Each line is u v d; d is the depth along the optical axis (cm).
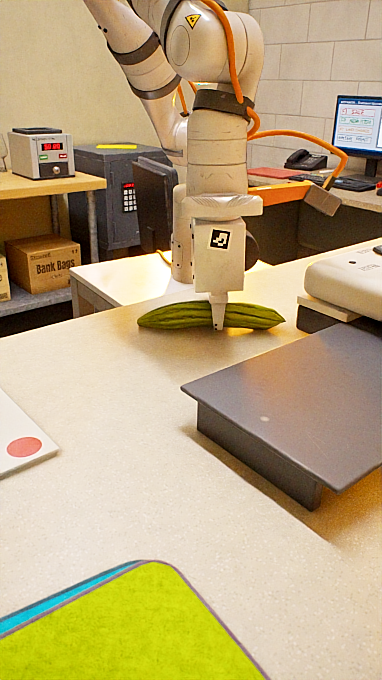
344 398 48.9
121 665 29.6
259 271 94.2
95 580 34.9
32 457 45.8
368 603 34.2
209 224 62.4
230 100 58.0
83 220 305.7
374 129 275.7
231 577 35.8
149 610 32.7
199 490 43.4
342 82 310.0
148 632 31.4
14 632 31.3
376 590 35.1
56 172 256.1
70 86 292.3
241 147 60.7
